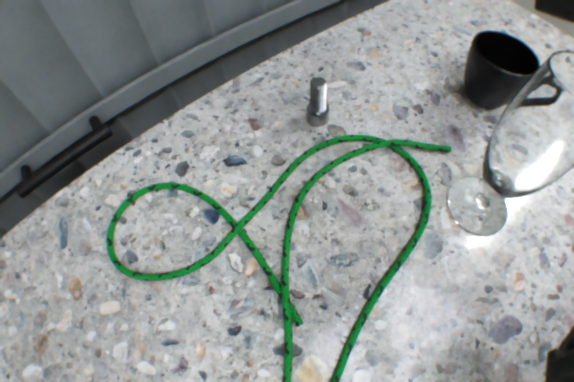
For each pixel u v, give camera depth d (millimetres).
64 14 375
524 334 273
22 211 561
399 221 344
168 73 549
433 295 303
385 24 511
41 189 560
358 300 309
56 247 362
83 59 443
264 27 599
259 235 350
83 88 483
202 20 528
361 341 290
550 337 267
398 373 273
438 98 423
